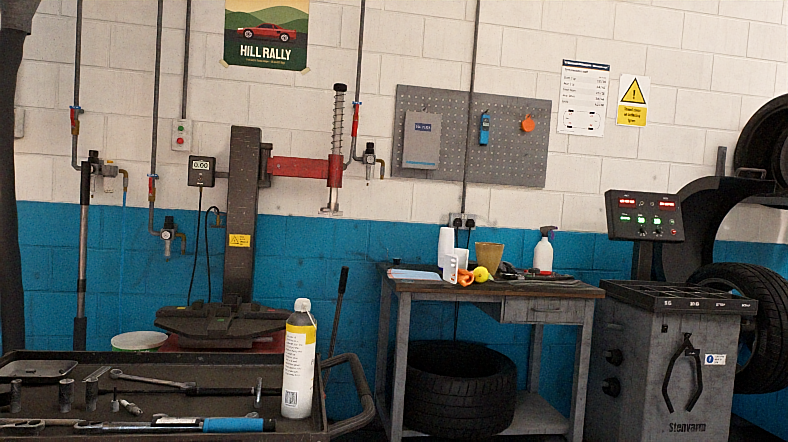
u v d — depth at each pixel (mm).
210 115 2728
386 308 2846
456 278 2369
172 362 1409
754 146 3269
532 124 2971
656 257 3167
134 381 1284
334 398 2941
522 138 3015
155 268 2729
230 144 2584
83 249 2428
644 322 2451
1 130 2114
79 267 2430
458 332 3044
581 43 3063
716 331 2454
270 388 1254
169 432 1044
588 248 3155
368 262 2925
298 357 1127
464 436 2381
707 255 3222
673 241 2823
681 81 3193
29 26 2177
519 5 2982
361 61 2787
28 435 995
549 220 3099
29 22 2175
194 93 2707
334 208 2733
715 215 3178
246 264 2633
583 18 3056
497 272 2797
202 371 1380
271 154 2795
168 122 2694
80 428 986
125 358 1387
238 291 2634
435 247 2987
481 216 3024
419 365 2973
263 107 2772
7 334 2285
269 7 2742
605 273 3186
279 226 2827
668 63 3170
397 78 2886
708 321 2443
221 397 1226
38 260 2629
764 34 3272
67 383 1092
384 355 2861
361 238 2909
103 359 1378
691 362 2442
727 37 3228
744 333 2669
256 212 2660
